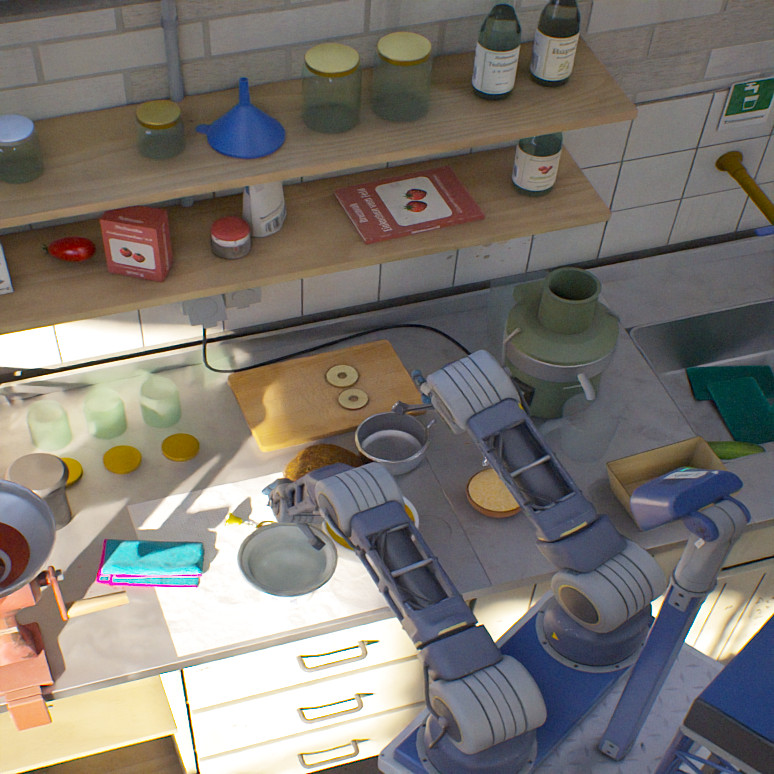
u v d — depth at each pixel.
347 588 2.596
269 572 2.556
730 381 3.169
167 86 2.370
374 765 3.293
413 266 2.929
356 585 2.600
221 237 2.454
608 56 2.614
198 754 2.899
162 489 2.724
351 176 2.645
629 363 2.968
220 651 2.506
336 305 2.959
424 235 2.551
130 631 2.525
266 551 2.560
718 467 2.716
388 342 2.958
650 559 2.084
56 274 2.459
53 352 2.818
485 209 2.600
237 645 2.514
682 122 2.808
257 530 2.529
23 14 2.173
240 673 2.645
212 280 2.462
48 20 2.197
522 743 2.014
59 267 2.470
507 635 2.266
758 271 3.154
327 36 2.381
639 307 3.072
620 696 2.203
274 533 2.542
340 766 3.289
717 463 2.717
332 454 2.751
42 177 2.244
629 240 3.070
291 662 2.671
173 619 2.543
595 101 2.409
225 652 2.512
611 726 2.067
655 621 1.798
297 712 2.852
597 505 2.734
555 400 2.804
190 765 2.981
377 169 2.660
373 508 2.069
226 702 2.756
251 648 2.530
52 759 2.811
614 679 2.179
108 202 2.216
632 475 2.750
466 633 1.975
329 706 2.891
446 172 2.643
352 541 2.090
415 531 2.058
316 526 2.680
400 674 2.864
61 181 2.239
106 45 2.266
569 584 2.077
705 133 2.855
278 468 2.765
